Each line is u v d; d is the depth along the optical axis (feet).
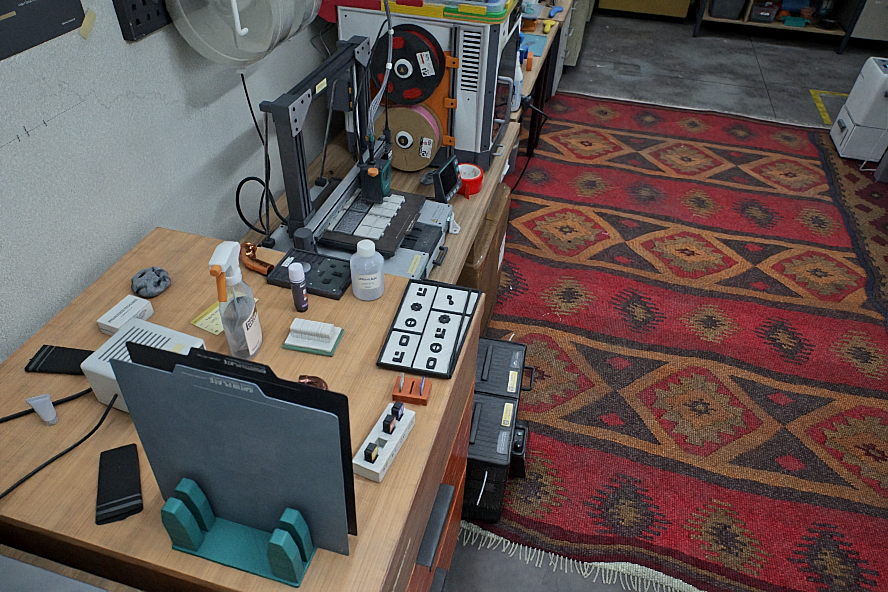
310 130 6.312
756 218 10.168
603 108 13.340
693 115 13.229
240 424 2.095
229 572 2.389
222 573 2.385
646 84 14.515
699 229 9.877
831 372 7.563
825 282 8.925
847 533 5.934
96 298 3.565
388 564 2.436
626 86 14.381
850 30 16.183
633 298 8.510
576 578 5.539
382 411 3.010
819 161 11.793
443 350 3.295
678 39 17.102
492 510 5.703
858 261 9.342
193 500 2.347
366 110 5.044
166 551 2.444
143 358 2.169
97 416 2.931
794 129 12.848
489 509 5.705
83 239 3.662
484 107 5.687
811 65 15.869
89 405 2.979
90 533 2.490
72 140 3.439
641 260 9.180
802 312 8.407
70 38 3.291
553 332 7.944
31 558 2.568
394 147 5.942
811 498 6.218
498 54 5.422
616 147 11.959
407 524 2.633
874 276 9.063
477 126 5.814
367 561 2.440
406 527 2.623
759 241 9.669
